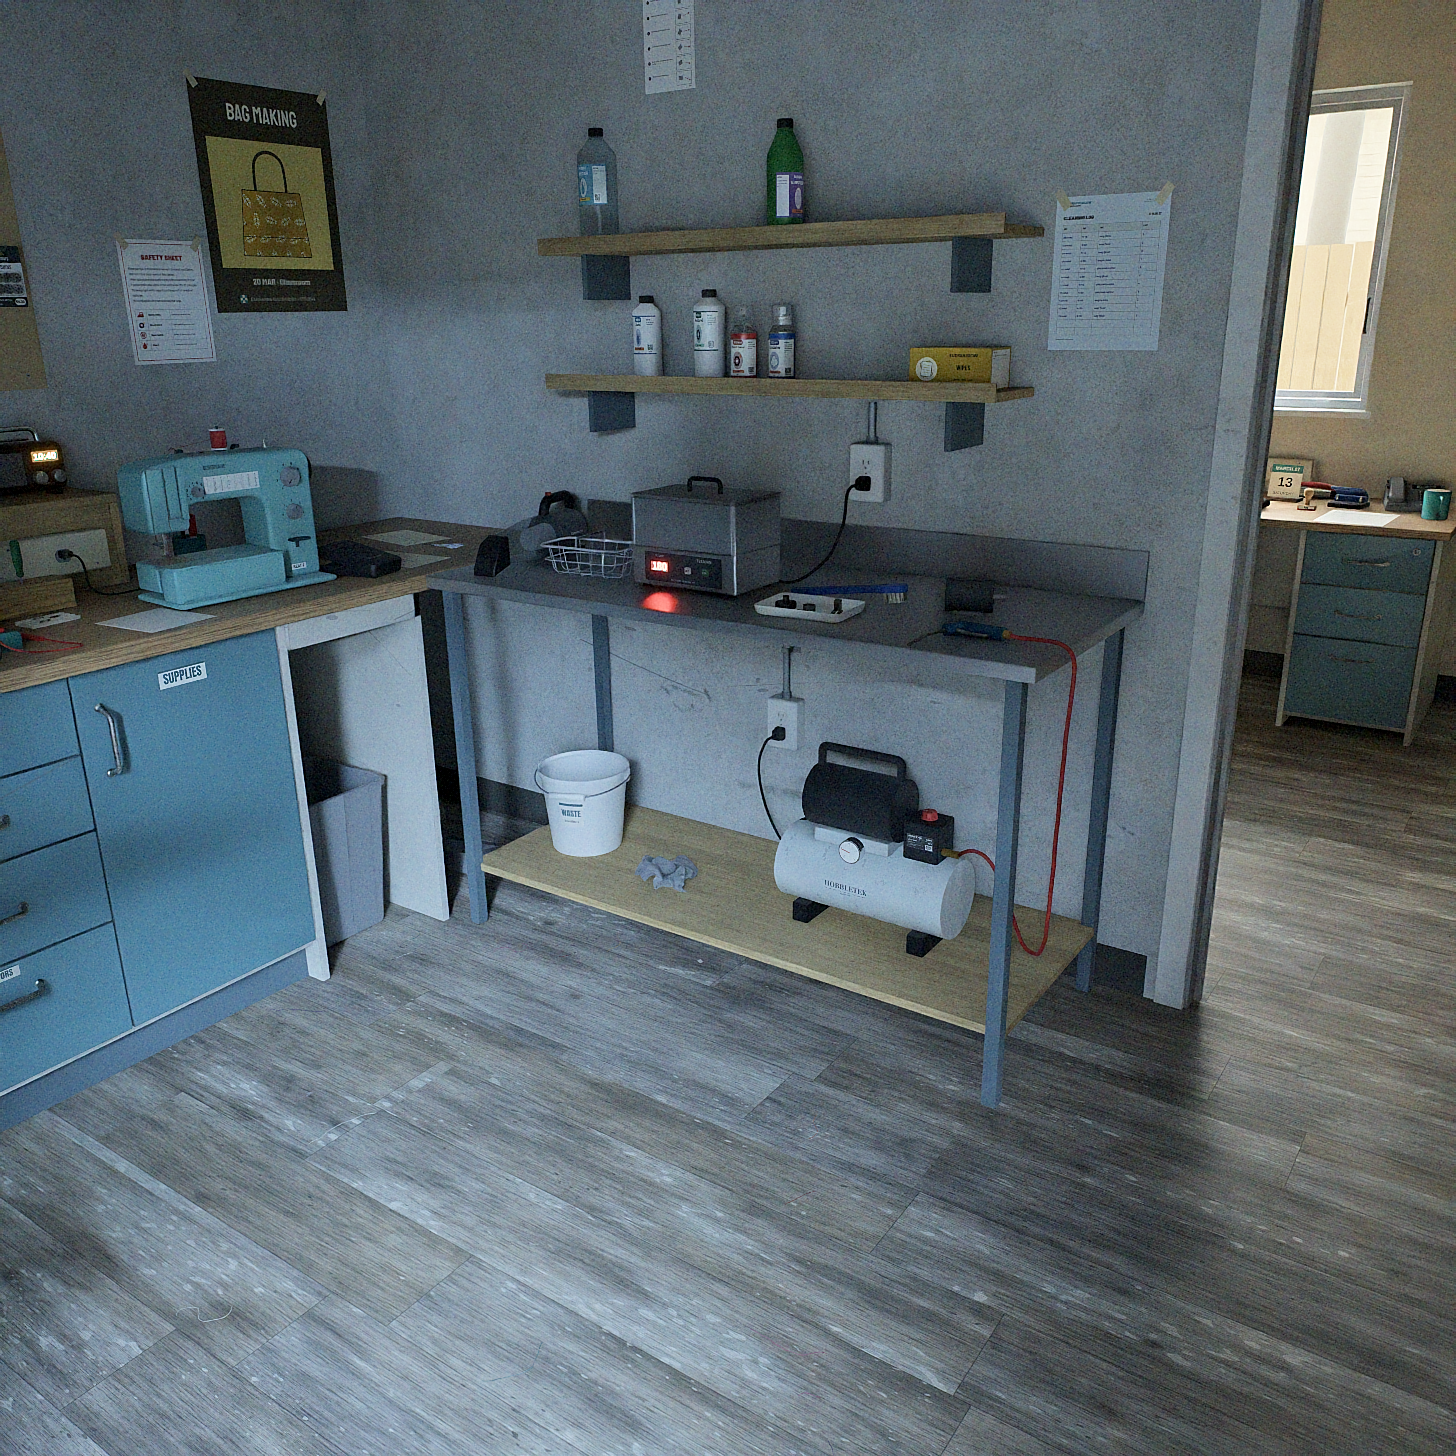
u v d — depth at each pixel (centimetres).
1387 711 424.3
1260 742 431.7
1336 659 425.7
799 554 293.2
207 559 259.2
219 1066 254.4
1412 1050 253.8
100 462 293.1
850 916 278.4
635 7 280.5
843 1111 237.2
